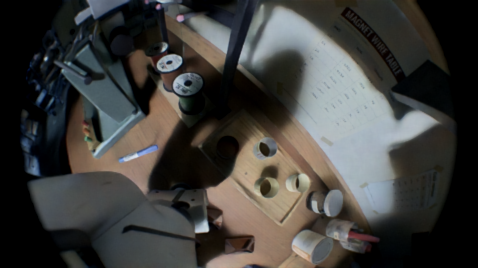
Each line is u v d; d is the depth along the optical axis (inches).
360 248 7.19
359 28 3.80
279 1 6.27
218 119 13.88
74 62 2.37
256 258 9.34
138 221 2.05
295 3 5.67
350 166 10.81
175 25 16.07
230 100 15.28
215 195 11.24
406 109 3.58
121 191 2.18
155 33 17.39
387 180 6.81
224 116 14.22
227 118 14.35
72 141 7.55
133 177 9.68
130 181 2.95
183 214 4.45
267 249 9.97
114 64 11.76
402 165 4.88
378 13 2.03
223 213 10.75
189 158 11.91
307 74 9.28
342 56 6.07
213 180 11.72
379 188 7.90
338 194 9.97
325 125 10.93
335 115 9.43
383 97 4.99
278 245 10.33
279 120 14.38
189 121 12.73
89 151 8.51
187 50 16.96
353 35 4.46
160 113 12.70
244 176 12.31
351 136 9.16
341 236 9.05
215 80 15.88
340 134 10.00
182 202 4.77
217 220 9.67
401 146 4.75
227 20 5.24
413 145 3.54
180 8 13.56
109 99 6.94
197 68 16.00
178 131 12.56
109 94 6.66
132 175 9.71
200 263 8.03
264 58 11.57
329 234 11.00
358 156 9.37
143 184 9.78
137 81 13.26
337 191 10.06
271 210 11.57
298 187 13.06
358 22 3.57
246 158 13.01
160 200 4.60
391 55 3.01
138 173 9.99
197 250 8.64
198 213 5.69
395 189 5.81
